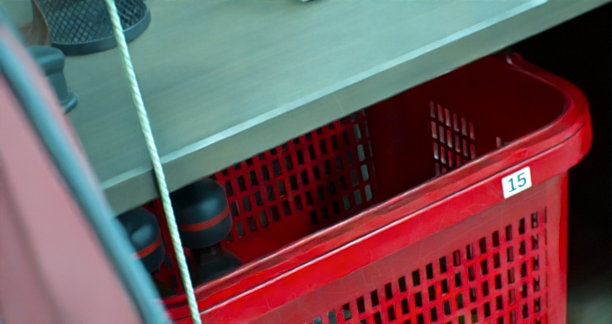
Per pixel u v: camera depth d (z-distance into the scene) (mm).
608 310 1438
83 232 347
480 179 1154
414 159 1465
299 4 1128
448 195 1147
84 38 1136
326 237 1107
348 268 1119
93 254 348
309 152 1494
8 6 1229
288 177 1426
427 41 1035
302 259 1096
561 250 1263
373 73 1014
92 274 344
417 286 1188
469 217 1186
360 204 1473
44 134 301
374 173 1541
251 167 1405
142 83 1058
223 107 1003
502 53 1296
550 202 1227
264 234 1429
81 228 347
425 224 1141
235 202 1470
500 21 1051
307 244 1103
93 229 313
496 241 1389
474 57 1050
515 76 1284
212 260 1307
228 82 1035
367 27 1072
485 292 1433
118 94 1049
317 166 1504
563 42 1486
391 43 1043
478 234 1199
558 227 1246
